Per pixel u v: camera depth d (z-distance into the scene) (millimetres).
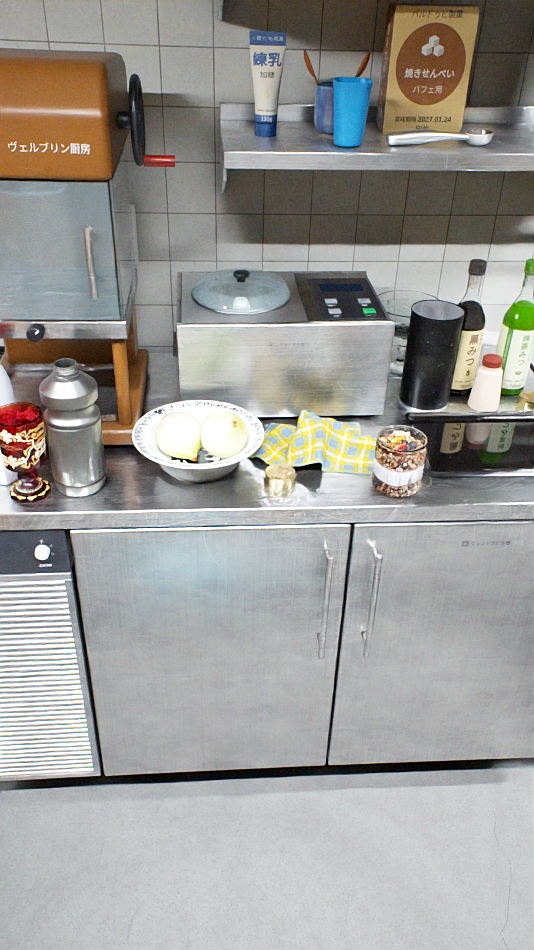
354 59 1488
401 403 1588
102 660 1452
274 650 1470
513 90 1539
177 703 1534
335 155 1314
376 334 1427
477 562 1380
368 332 1423
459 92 1413
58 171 1135
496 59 1506
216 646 1453
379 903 1552
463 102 1423
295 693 1543
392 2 1441
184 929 1502
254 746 1626
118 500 1287
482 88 1533
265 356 1432
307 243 1677
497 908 1552
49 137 1109
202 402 1440
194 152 1559
